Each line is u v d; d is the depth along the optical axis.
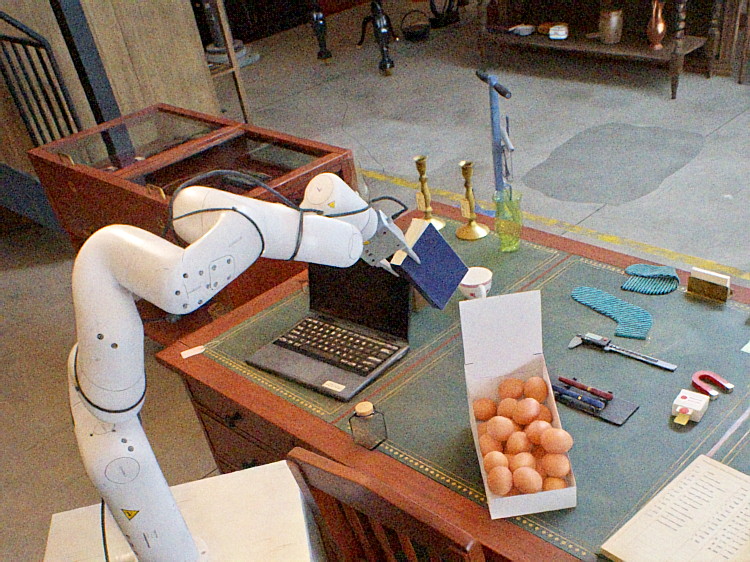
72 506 2.683
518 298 1.407
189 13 4.804
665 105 5.001
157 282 1.015
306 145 2.541
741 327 1.744
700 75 5.367
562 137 4.769
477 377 1.511
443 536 1.167
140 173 2.511
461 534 1.161
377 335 1.872
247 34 7.305
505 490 1.355
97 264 1.051
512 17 6.129
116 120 2.949
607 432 1.525
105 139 2.815
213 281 1.064
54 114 4.086
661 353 1.701
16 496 2.752
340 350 1.809
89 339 1.057
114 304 1.059
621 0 5.486
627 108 5.030
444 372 1.730
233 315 2.012
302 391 1.731
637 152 4.478
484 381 1.520
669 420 1.533
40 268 4.127
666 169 4.263
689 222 3.778
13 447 2.970
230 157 2.761
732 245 3.569
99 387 1.093
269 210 1.204
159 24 4.660
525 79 5.689
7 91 4.209
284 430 1.636
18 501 2.731
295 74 6.395
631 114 4.943
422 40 6.771
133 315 1.082
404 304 1.755
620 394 1.609
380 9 5.794
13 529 2.626
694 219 3.796
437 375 1.724
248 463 1.978
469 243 2.180
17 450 2.953
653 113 4.917
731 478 1.369
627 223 3.835
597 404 1.555
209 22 6.640
